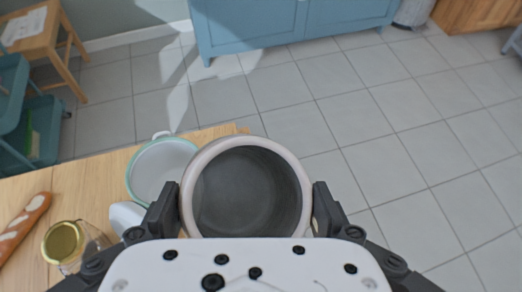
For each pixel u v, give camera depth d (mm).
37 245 490
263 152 227
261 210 245
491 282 1127
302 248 105
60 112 1420
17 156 1111
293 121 1567
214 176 240
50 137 1270
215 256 101
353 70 1777
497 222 1269
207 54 1651
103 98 1645
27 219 492
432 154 1465
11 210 523
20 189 547
